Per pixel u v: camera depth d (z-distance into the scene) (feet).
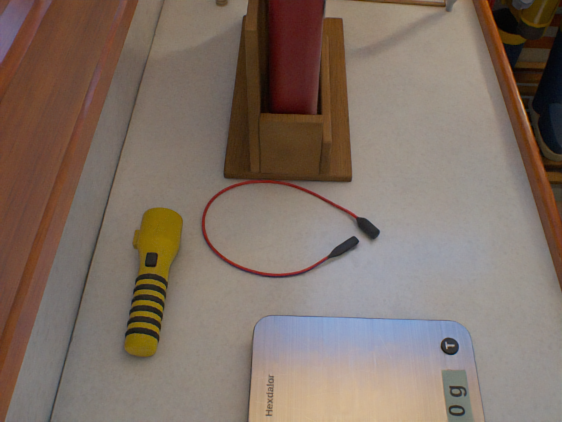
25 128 0.521
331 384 1.845
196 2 3.256
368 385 1.843
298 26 1.946
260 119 2.194
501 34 5.560
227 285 2.134
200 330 2.022
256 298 2.101
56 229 0.601
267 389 1.833
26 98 0.521
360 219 2.277
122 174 2.461
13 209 0.503
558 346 1.990
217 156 2.528
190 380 1.911
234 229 2.289
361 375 1.863
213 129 2.630
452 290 2.126
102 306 2.076
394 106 2.733
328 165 2.363
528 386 1.902
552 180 5.987
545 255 2.222
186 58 2.944
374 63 2.929
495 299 2.103
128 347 1.890
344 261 2.201
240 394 1.883
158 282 2.016
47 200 0.576
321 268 2.181
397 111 2.712
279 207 2.358
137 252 2.219
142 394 1.880
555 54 5.904
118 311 2.064
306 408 1.797
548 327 2.035
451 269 2.182
